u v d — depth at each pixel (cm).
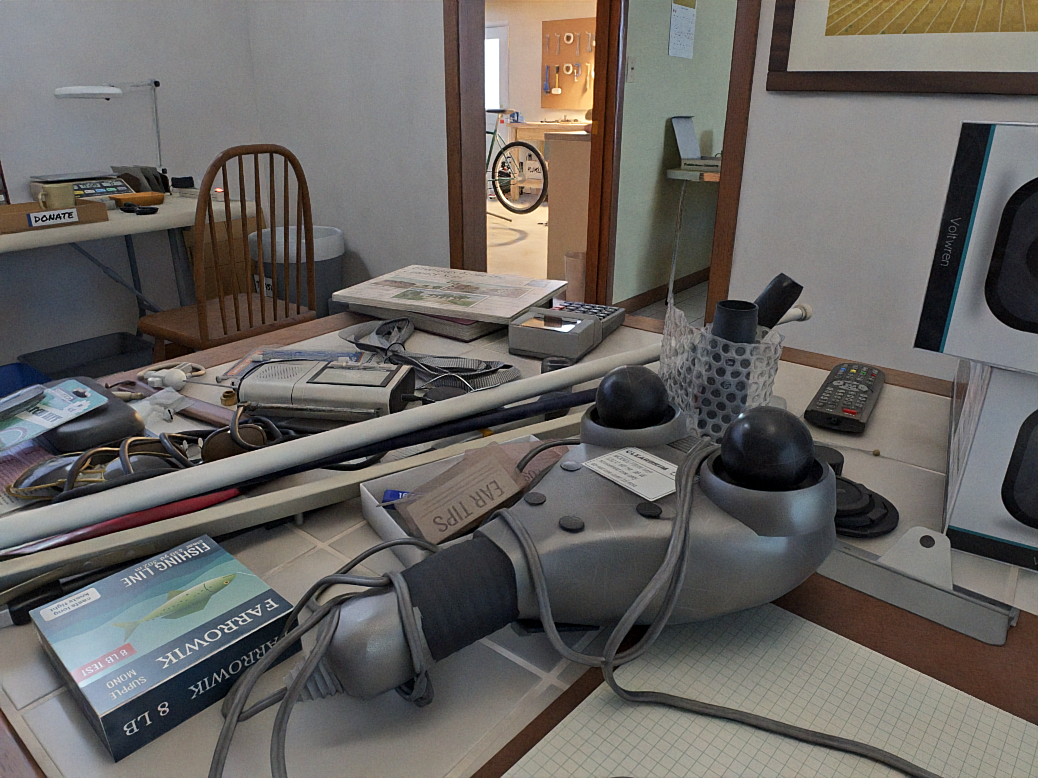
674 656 37.6
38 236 184.5
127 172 251.1
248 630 36.1
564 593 35.7
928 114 152.7
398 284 103.8
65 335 265.5
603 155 330.2
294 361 72.0
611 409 45.2
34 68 235.5
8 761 31.6
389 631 32.1
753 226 185.3
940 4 143.4
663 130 360.8
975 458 45.3
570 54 800.2
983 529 46.4
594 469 41.6
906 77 150.3
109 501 43.4
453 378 73.5
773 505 34.7
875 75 153.9
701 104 388.2
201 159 291.2
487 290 100.7
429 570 34.6
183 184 250.0
